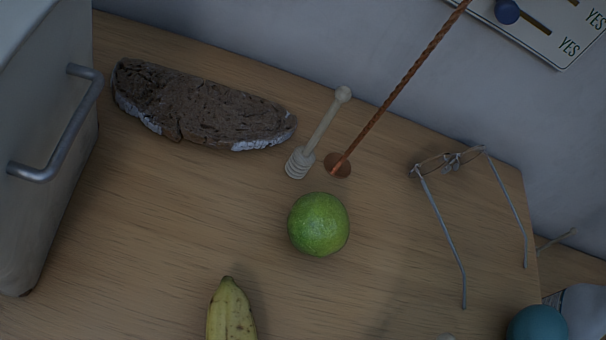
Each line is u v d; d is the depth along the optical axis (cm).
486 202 43.7
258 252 31.1
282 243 32.2
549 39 32.6
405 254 35.9
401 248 36.1
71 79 21.0
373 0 34.8
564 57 33.7
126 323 24.8
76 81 21.9
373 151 41.1
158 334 25.2
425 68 40.3
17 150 16.5
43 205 21.8
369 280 33.2
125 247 27.4
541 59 36.0
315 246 29.3
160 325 25.6
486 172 46.5
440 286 35.4
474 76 39.8
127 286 26.1
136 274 26.8
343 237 29.7
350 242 34.5
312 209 29.4
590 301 40.7
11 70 13.8
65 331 22.8
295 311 29.6
